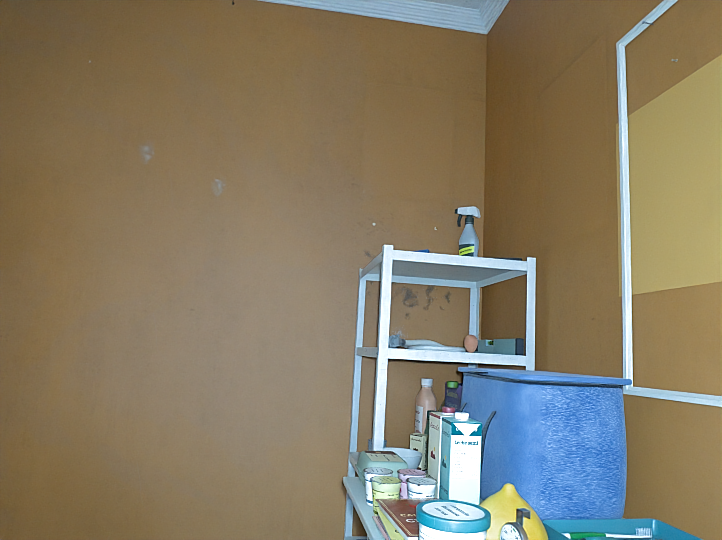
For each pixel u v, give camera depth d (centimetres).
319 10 202.8
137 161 184.4
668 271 100.9
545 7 161.7
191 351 178.6
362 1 202.4
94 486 168.3
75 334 173.6
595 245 126.2
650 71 110.3
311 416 181.8
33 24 185.2
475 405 115.9
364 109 200.0
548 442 95.0
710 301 90.1
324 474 179.8
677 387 96.2
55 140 181.0
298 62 198.5
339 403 183.8
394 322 190.7
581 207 133.6
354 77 201.2
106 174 182.2
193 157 187.6
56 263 175.7
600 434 96.5
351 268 190.9
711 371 88.7
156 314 178.5
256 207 188.7
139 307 177.9
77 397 171.1
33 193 177.6
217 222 185.8
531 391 97.2
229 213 186.9
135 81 188.1
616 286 116.9
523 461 95.7
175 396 175.9
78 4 188.7
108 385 173.1
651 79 109.8
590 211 129.4
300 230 190.0
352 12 204.0
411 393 188.1
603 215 123.8
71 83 184.5
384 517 86.3
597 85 130.2
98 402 171.9
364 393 185.6
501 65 194.6
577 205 135.6
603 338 120.1
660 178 105.1
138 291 178.6
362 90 201.0
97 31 188.4
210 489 173.6
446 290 195.3
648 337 105.1
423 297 193.6
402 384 188.1
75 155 181.4
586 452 95.5
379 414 137.1
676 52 102.8
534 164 161.9
